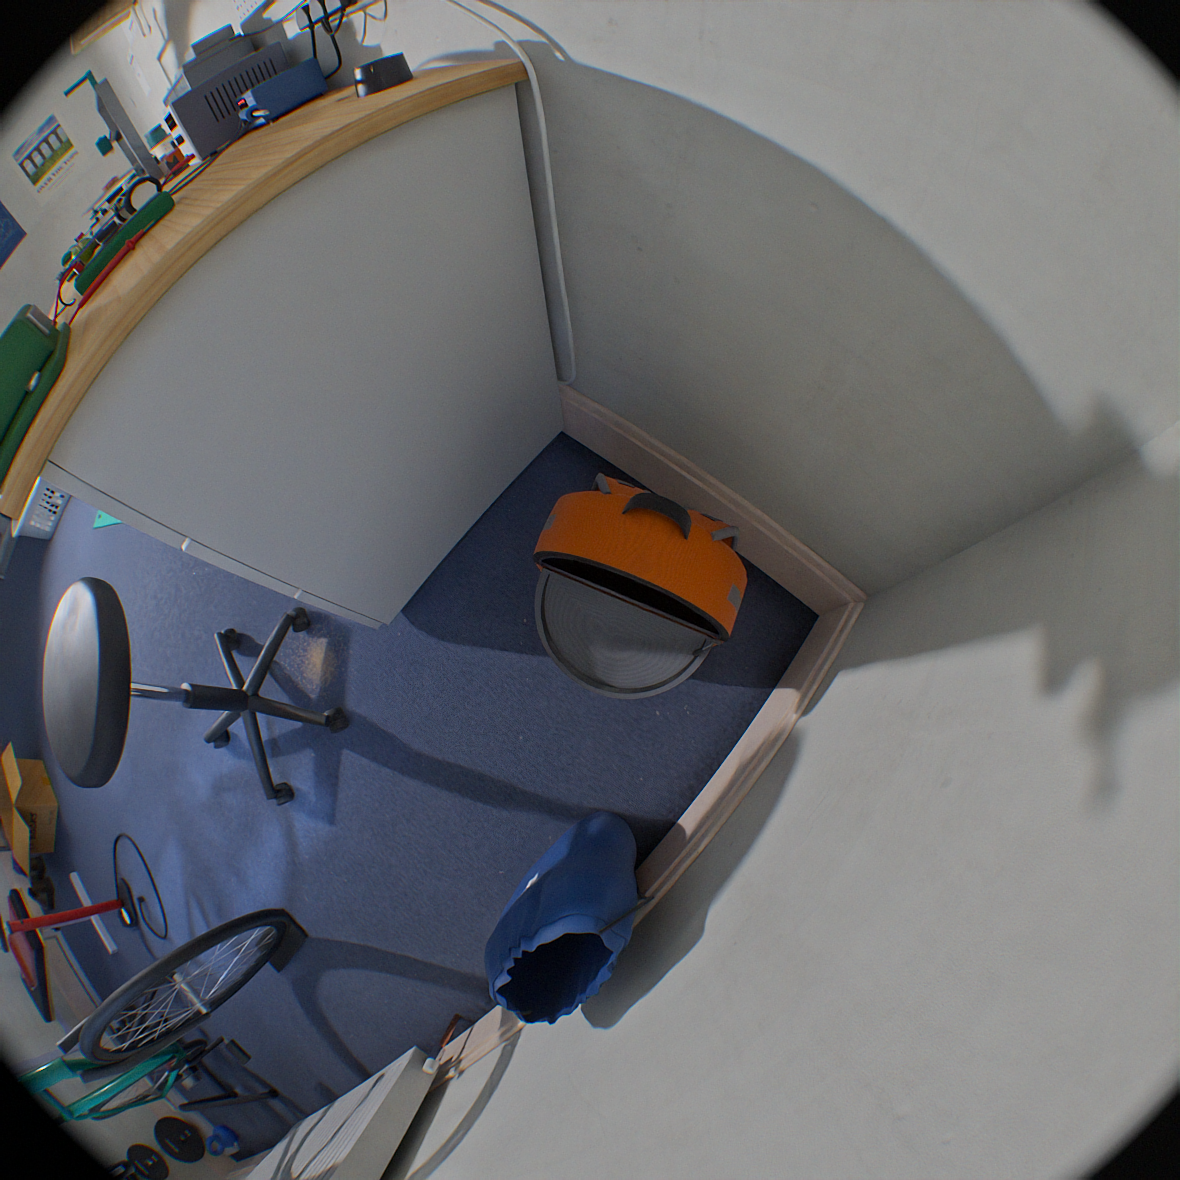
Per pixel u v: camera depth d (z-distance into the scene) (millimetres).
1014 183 119
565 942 591
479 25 187
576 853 582
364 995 641
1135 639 138
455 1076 464
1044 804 157
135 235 170
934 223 200
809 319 379
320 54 226
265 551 457
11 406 92
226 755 795
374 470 557
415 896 728
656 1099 203
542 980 489
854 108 155
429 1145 252
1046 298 170
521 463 911
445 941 700
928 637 438
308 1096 479
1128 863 72
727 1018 254
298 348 334
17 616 894
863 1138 68
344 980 650
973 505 397
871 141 174
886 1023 138
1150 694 110
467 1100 357
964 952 136
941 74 83
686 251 401
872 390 396
